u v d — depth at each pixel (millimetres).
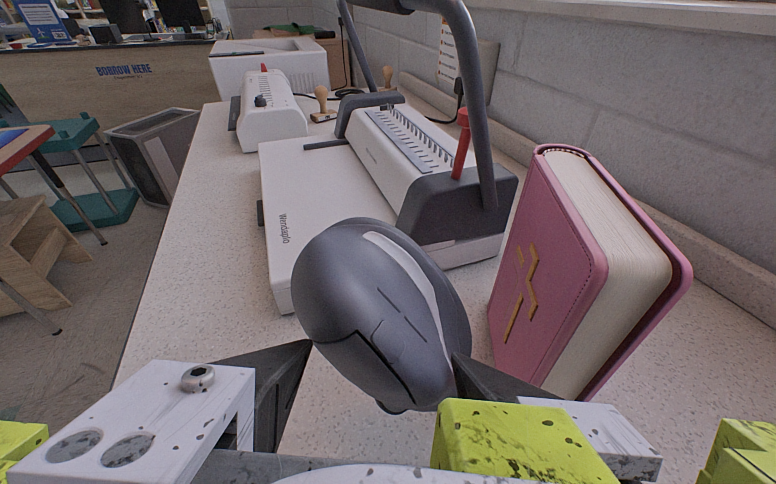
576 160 209
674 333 299
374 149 423
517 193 497
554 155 215
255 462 52
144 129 1762
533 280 194
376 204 381
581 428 64
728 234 347
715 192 350
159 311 318
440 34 797
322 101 726
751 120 311
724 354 282
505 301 251
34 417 1037
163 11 2450
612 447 60
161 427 52
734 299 324
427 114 794
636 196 431
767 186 311
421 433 232
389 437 230
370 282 121
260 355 104
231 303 326
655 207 412
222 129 712
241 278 354
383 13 1115
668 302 135
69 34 2641
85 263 1605
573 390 197
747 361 277
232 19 2225
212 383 63
